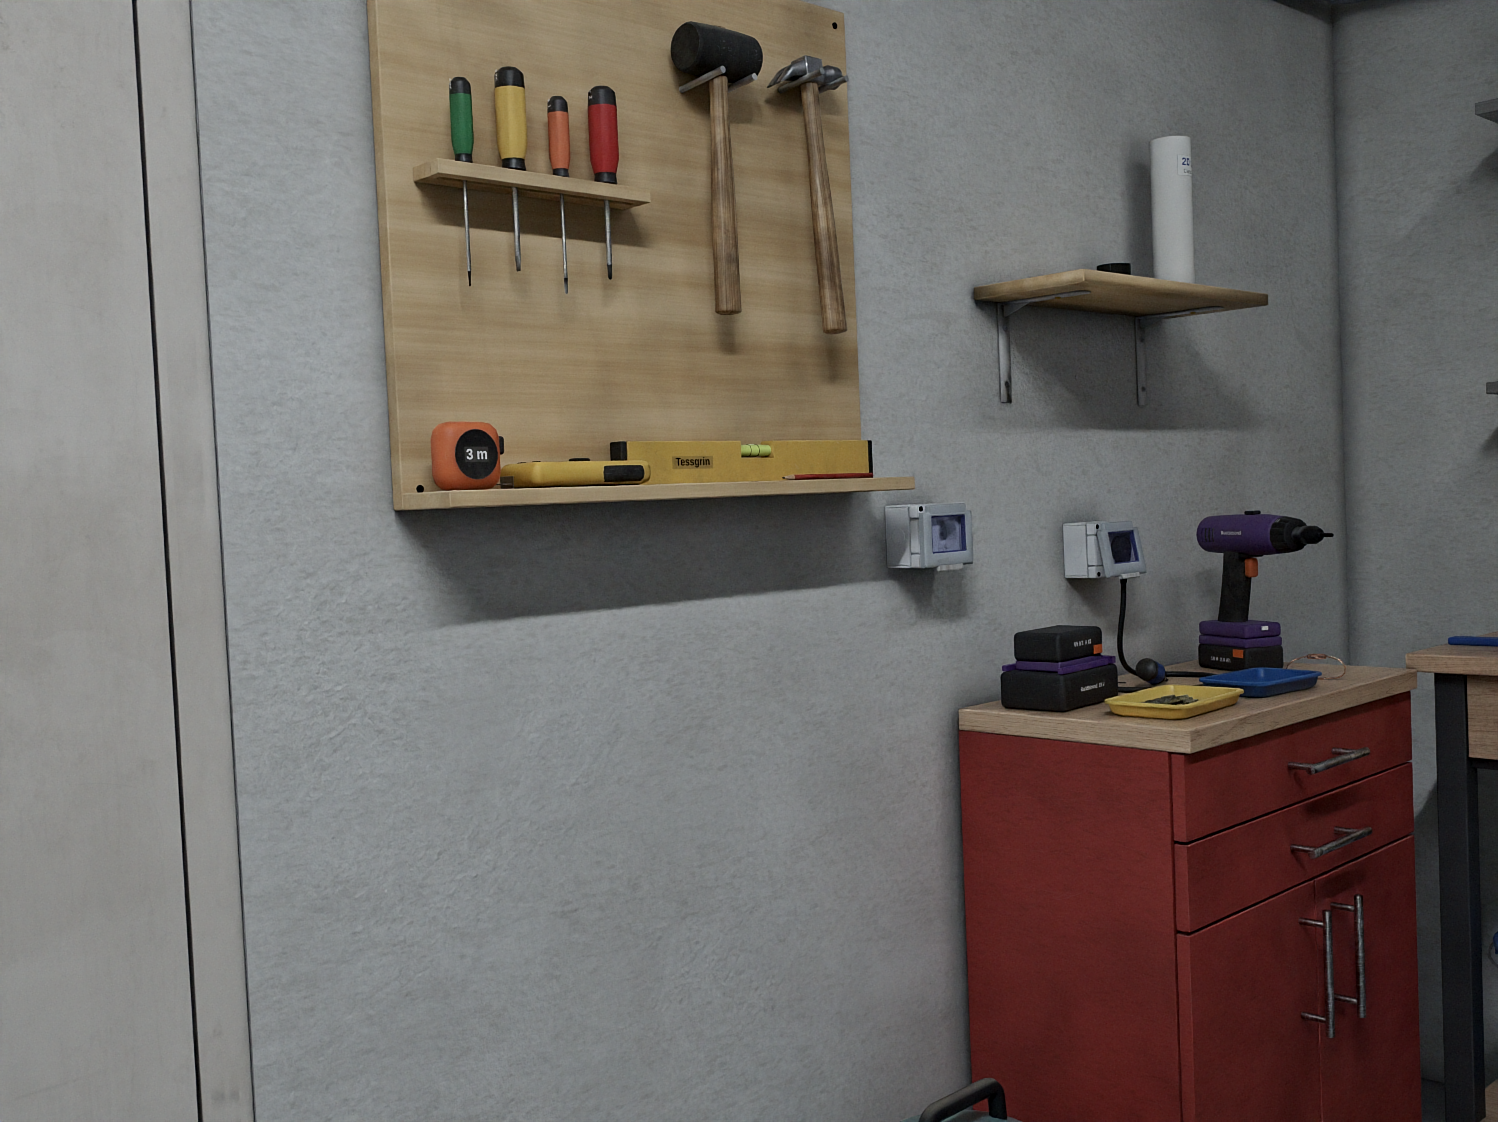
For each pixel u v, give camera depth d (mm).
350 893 1392
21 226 1193
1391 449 2778
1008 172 2105
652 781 1648
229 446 1311
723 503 1723
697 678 1694
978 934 2000
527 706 1531
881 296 1915
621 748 1617
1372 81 2764
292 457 1352
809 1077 1821
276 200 1342
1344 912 2055
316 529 1368
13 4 1189
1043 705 1938
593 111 1529
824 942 1839
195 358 1294
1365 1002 2001
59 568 1213
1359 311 2807
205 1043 1299
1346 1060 2059
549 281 1528
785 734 1793
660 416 1631
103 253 1238
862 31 1891
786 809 1794
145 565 1262
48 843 1207
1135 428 2334
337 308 1383
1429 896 2776
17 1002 1190
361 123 1401
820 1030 1834
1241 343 2569
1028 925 1938
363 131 1402
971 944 2010
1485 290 2640
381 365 1415
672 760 1668
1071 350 2212
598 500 1465
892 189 1931
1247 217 2584
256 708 1328
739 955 1739
